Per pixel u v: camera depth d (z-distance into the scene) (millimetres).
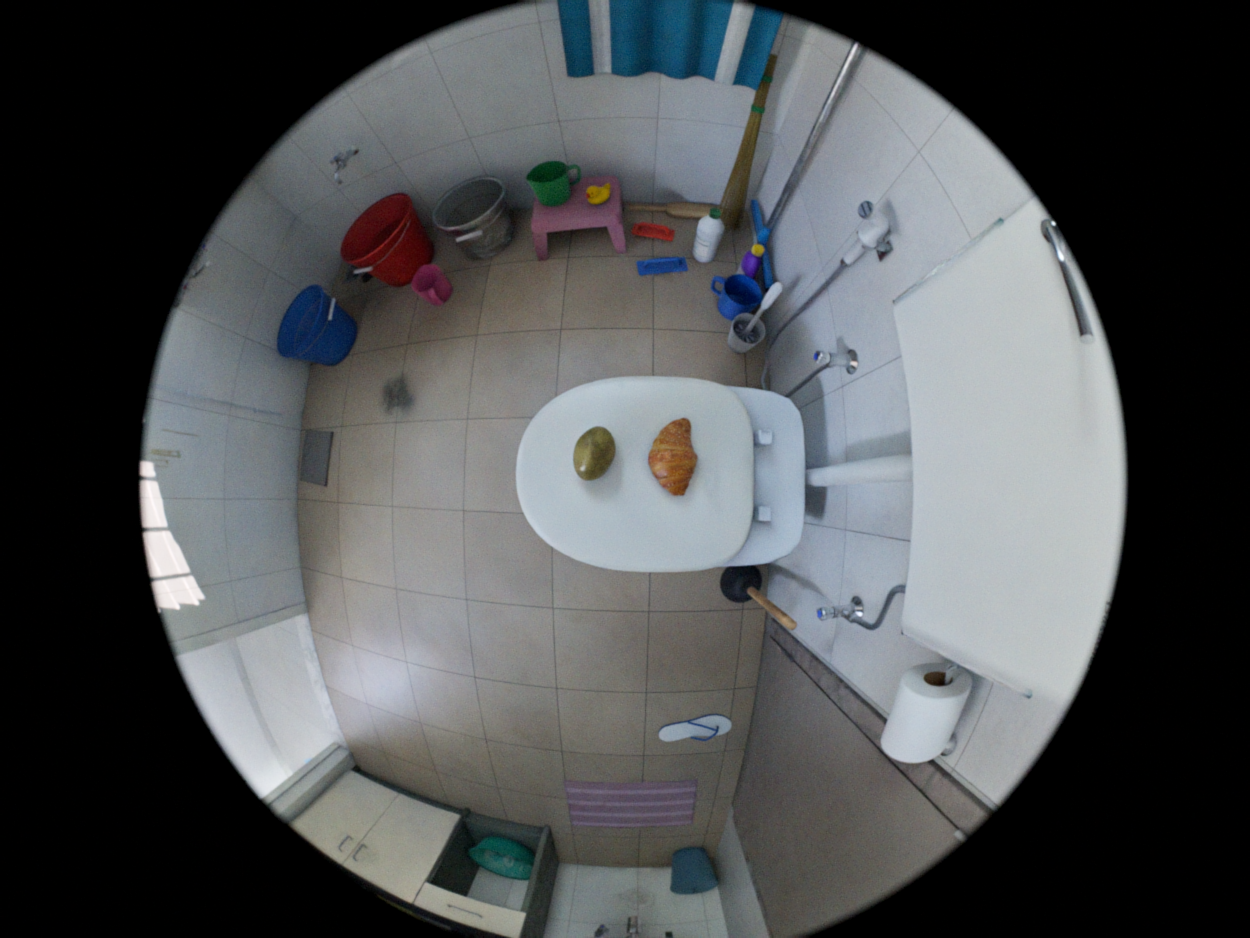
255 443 860
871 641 534
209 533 589
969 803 139
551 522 686
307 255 915
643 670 1112
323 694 1096
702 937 487
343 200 796
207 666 714
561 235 1166
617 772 1095
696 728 1087
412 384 1147
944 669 296
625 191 1106
